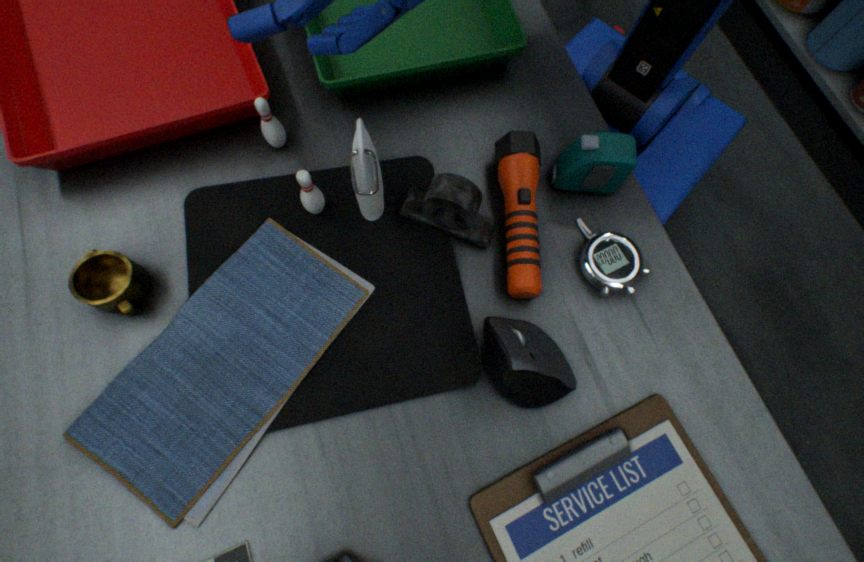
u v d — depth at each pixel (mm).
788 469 460
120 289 438
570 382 456
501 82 596
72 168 512
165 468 418
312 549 408
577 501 430
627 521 428
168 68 561
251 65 538
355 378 455
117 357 450
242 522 411
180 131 515
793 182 1612
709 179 1594
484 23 622
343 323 469
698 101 1192
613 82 931
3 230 484
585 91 601
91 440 413
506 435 451
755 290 1465
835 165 1647
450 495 430
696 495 440
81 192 504
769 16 1609
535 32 628
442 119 571
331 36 322
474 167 551
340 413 444
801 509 449
